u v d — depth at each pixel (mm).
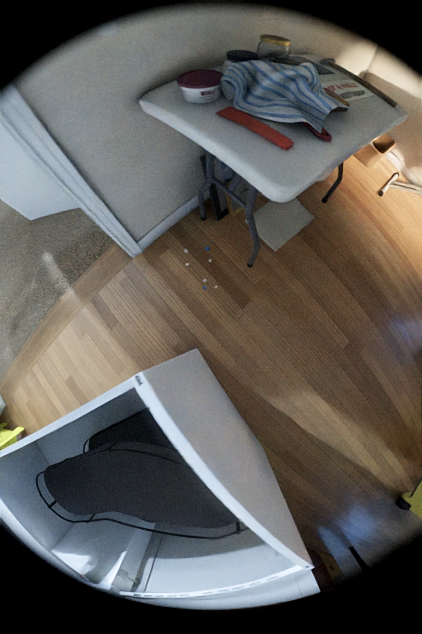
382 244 1096
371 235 1102
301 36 341
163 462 477
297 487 933
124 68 280
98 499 454
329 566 633
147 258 1085
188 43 286
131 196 735
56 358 1023
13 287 1075
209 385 671
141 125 492
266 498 362
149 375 278
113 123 422
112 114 394
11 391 986
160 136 579
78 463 470
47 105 239
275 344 1032
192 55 336
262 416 990
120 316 1051
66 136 354
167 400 282
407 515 818
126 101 383
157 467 475
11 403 981
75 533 549
